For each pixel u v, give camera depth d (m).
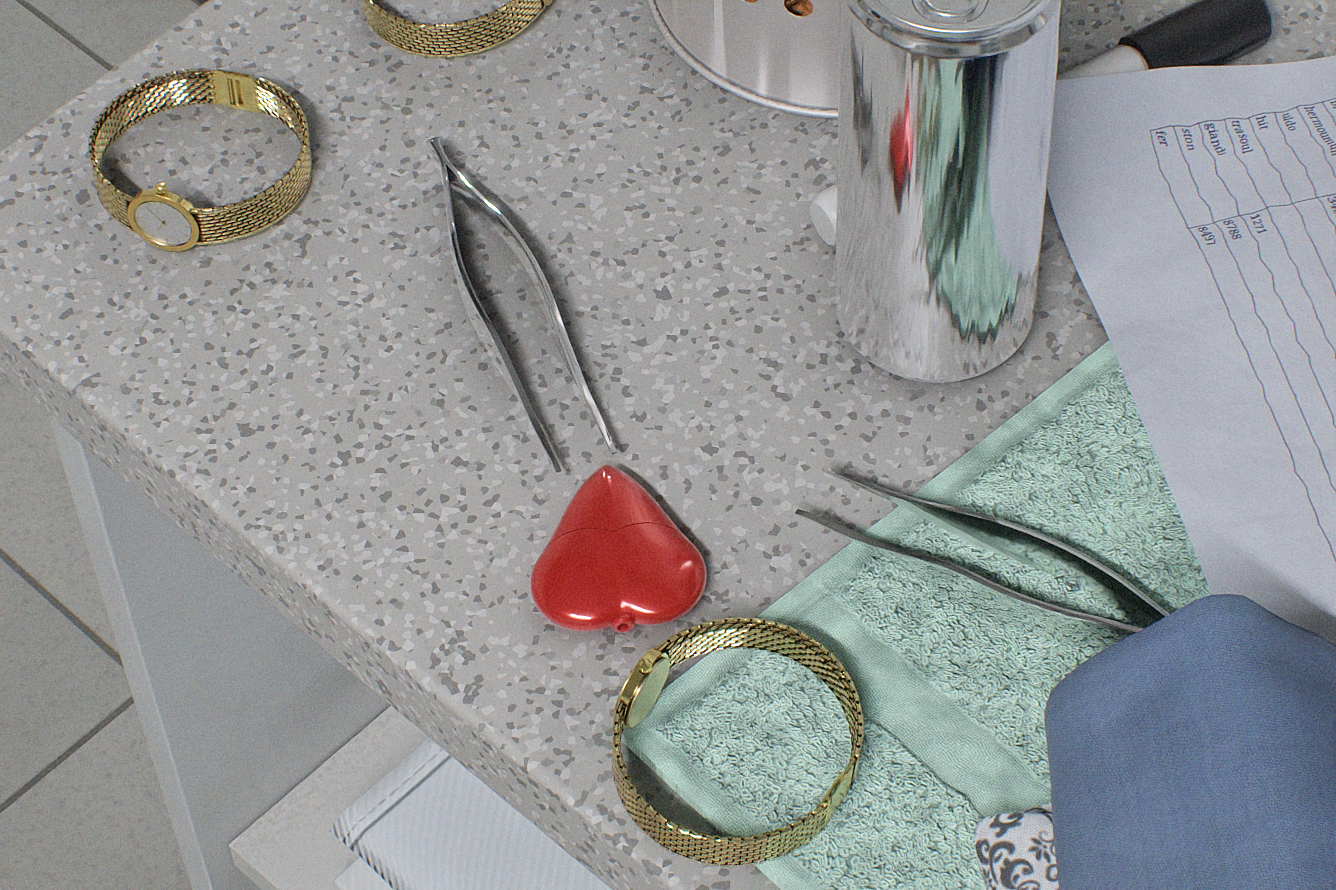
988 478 0.812
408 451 0.830
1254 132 0.885
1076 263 0.859
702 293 0.858
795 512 0.799
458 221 0.877
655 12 0.920
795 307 0.854
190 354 0.852
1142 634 0.714
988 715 0.769
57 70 2.100
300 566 0.809
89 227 0.881
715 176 0.883
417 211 0.880
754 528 0.811
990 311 0.812
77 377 0.849
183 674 1.107
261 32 0.924
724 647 0.778
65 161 0.897
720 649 0.779
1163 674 0.705
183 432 0.836
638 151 0.890
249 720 1.159
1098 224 0.867
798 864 0.747
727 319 0.852
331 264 0.869
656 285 0.860
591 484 0.808
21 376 0.873
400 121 0.901
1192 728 0.695
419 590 0.803
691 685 0.778
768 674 0.779
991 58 0.736
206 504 0.824
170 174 0.892
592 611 0.786
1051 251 0.863
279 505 0.821
